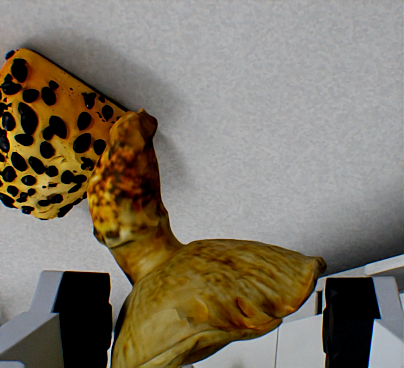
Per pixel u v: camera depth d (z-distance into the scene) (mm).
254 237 575
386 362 188
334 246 573
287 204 552
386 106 492
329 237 568
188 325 183
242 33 471
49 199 505
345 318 189
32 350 185
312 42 470
